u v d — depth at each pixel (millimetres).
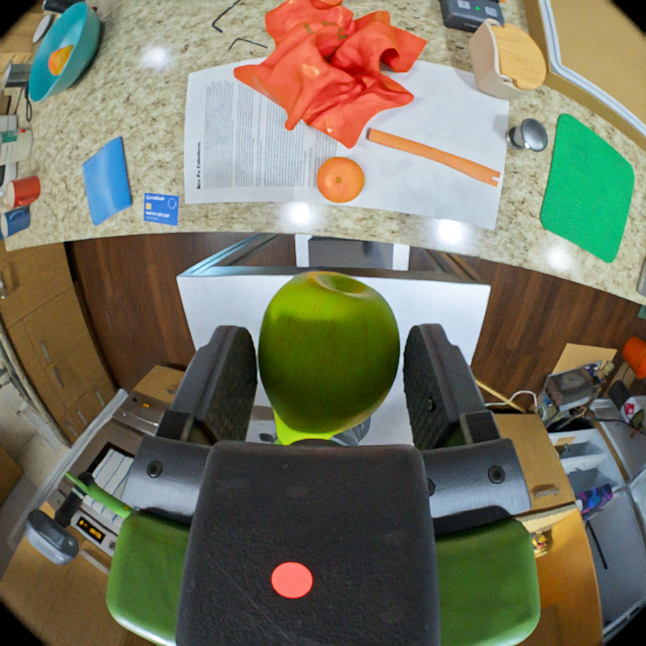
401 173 324
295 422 111
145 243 1437
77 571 439
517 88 180
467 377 76
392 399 470
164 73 270
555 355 1364
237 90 288
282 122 310
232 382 92
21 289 1065
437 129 284
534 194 294
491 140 273
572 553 631
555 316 1248
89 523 680
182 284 422
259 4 204
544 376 1452
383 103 238
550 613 436
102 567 510
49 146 332
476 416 63
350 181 299
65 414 1501
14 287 998
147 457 51
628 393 1175
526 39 132
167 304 1633
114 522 706
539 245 327
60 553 136
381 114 288
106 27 186
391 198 343
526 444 1273
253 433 588
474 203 323
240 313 431
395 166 321
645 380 1276
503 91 203
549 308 1235
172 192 378
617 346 1222
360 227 370
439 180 319
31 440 1369
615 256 288
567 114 209
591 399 1271
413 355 104
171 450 53
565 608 389
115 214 409
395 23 208
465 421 63
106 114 304
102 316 1824
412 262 1274
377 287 375
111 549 622
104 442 1116
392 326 108
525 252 338
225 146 334
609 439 1127
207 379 80
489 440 57
